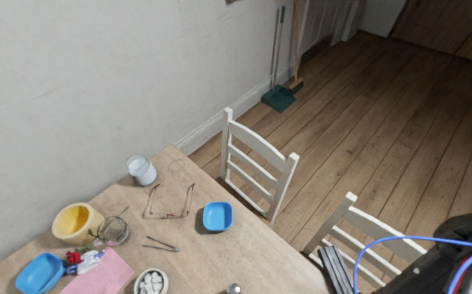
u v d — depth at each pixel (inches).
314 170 71.59
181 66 54.43
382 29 121.43
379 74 102.32
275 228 60.64
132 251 29.17
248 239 30.03
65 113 40.95
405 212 62.98
